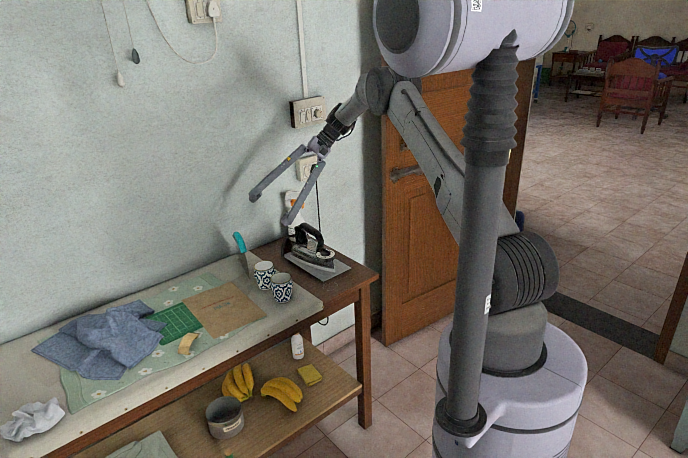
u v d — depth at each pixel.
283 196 2.004
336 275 1.756
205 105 1.655
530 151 5.470
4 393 1.273
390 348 2.550
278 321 1.508
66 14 1.314
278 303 1.592
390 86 1.154
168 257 1.751
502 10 0.514
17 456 1.096
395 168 2.121
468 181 0.628
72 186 1.464
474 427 0.806
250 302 1.597
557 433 0.895
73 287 1.564
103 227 1.564
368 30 2.013
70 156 1.433
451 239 2.545
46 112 1.357
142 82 1.498
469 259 0.670
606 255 3.318
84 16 1.342
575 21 8.646
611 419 2.074
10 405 1.233
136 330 1.433
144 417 1.909
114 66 1.432
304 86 1.882
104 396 1.244
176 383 1.316
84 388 1.274
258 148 1.850
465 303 0.704
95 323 1.510
